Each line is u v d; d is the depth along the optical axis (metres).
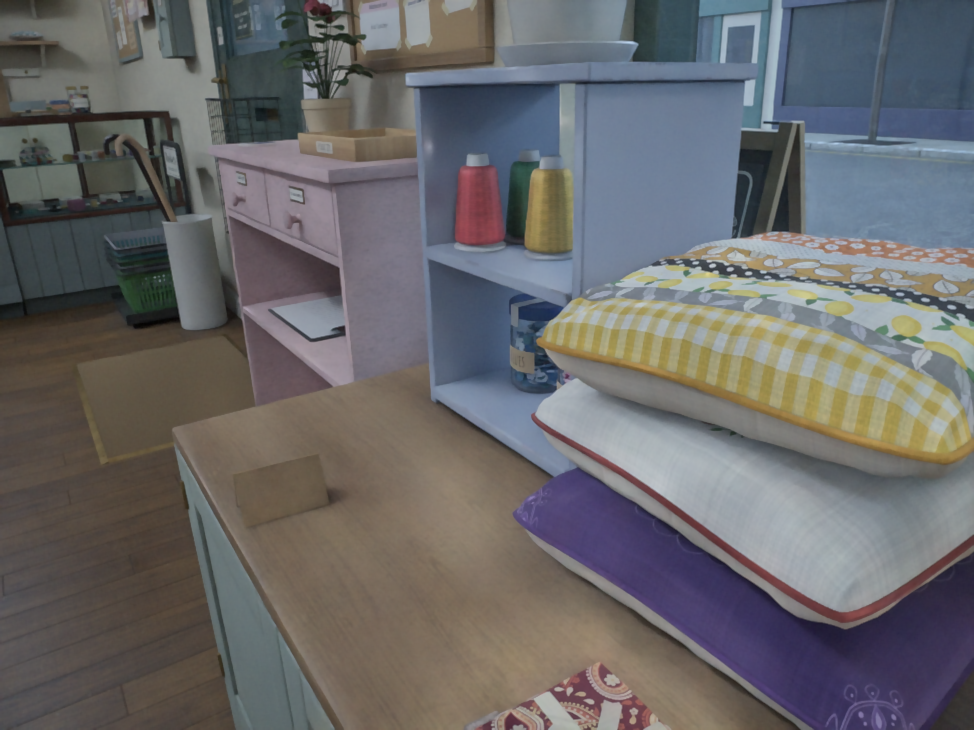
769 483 0.454
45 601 1.463
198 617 1.413
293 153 1.452
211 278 3.100
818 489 0.449
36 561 1.592
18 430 2.231
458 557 0.675
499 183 0.957
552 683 0.529
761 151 1.860
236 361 2.752
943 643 0.459
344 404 1.010
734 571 0.509
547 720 0.436
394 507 0.759
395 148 1.267
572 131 1.189
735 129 0.740
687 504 0.496
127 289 3.136
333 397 1.034
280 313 1.799
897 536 0.419
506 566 0.661
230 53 2.639
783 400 0.430
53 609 1.440
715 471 0.481
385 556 0.679
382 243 1.249
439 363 0.987
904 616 0.467
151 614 1.423
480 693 0.522
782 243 0.611
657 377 0.501
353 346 1.275
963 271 0.499
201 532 0.943
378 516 0.743
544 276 0.760
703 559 0.526
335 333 1.643
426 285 0.949
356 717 0.504
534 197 0.816
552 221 0.813
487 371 1.039
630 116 0.655
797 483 0.452
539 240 0.823
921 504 0.436
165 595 1.477
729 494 0.468
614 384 0.543
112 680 1.260
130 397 2.446
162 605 1.448
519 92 0.933
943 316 0.439
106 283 3.580
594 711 0.442
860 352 0.408
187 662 1.300
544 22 0.725
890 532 0.418
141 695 1.228
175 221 2.973
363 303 1.262
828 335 0.424
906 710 0.422
